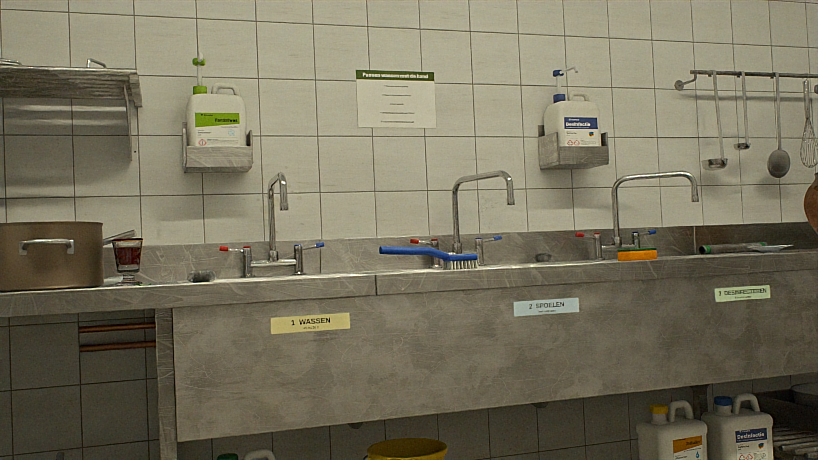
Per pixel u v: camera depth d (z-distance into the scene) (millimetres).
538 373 2107
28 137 2430
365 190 2747
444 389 2025
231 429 1860
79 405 2441
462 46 2882
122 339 2487
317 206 2694
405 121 2800
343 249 2694
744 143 3099
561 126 2833
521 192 2929
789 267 2353
